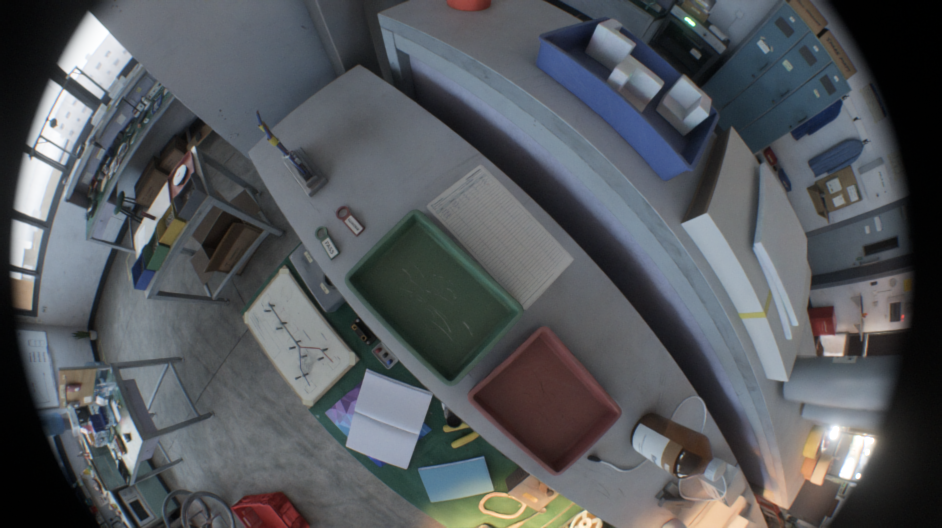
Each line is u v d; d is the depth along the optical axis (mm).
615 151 258
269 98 395
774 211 186
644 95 239
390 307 333
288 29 296
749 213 208
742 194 212
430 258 347
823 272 1261
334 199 361
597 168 279
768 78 795
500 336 305
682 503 251
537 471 297
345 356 683
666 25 1218
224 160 1646
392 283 339
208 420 1234
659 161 238
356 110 393
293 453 1264
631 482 289
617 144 261
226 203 963
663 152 225
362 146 379
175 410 1199
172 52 148
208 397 1277
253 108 380
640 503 278
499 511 608
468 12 304
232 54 250
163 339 1320
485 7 303
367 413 647
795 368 182
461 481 622
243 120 381
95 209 717
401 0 403
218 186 1598
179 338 1342
